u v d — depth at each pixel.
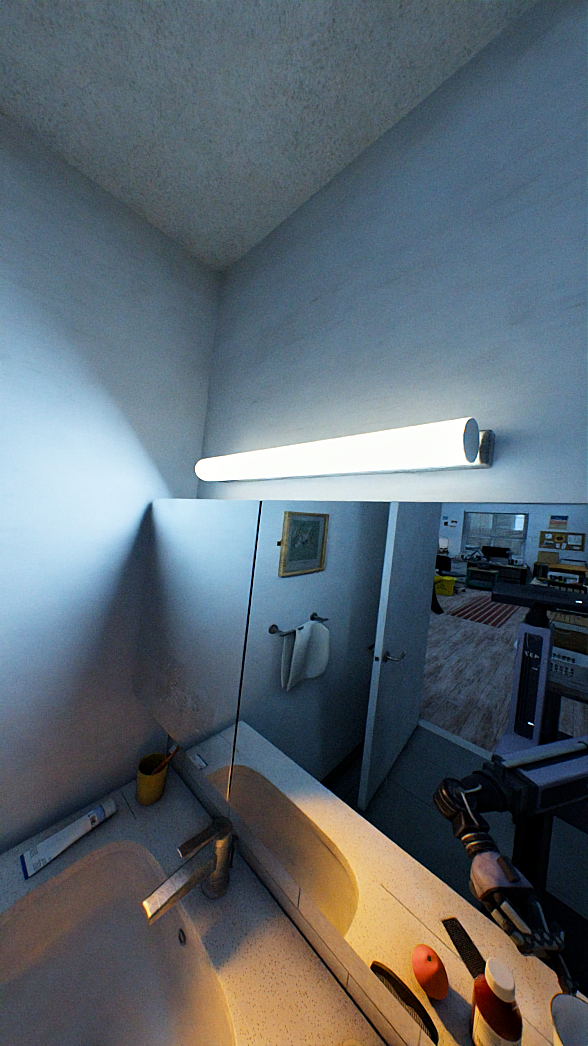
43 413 0.622
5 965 0.523
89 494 0.691
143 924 0.599
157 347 0.773
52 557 0.651
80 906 0.606
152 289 0.753
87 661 0.715
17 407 0.593
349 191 0.585
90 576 0.705
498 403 0.392
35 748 0.656
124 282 0.708
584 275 0.345
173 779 0.804
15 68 0.487
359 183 0.570
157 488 0.801
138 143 0.578
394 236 0.512
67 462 0.657
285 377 0.667
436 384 0.447
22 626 0.624
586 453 0.333
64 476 0.655
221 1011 0.457
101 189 0.662
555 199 0.368
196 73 0.481
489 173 0.420
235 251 0.803
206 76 0.483
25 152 0.573
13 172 0.563
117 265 0.695
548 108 0.379
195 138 0.565
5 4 0.425
